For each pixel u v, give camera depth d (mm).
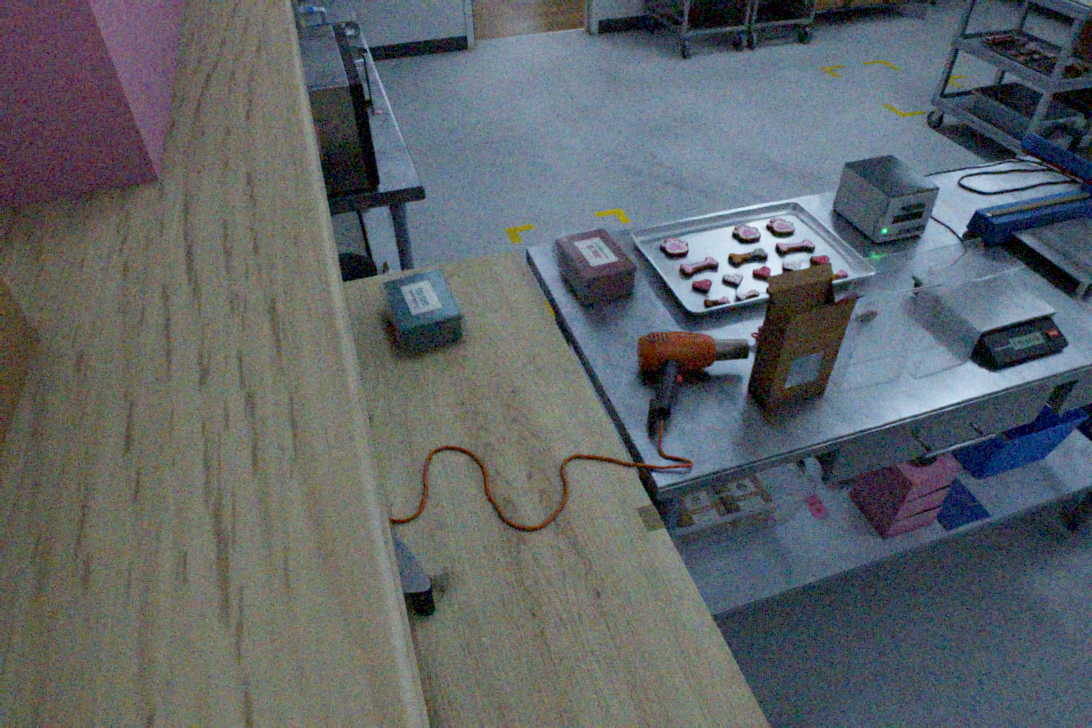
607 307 1526
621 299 1546
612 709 909
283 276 137
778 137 4167
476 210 3583
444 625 997
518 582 1046
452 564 1070
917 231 1707
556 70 4987
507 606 1018
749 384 1332
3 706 77
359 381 127
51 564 91
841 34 5528
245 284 136
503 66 5057
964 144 4095
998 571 2048
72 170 159
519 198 3666
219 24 255
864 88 4715
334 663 81
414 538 1104
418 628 994
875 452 1360
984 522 1868
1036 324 1412
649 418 1250
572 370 1382
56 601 87
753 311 1511
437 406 1314
